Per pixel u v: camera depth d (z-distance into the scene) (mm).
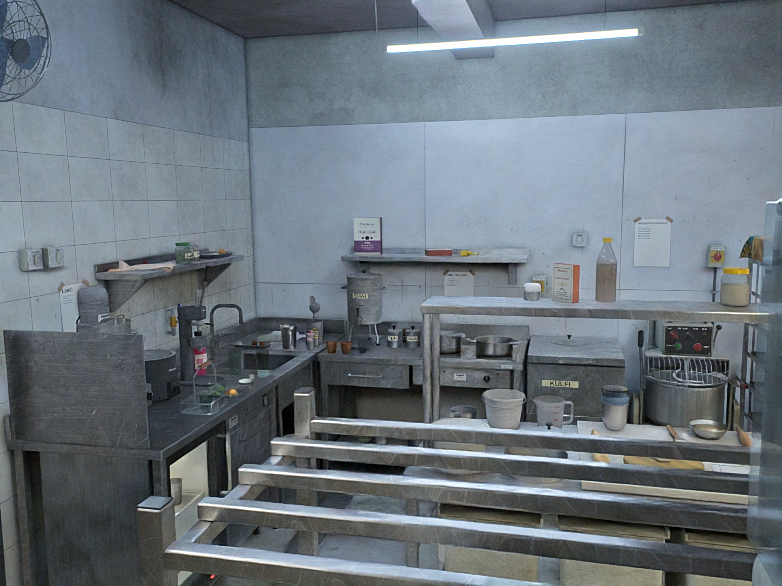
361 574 767
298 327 5056
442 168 4682
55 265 3056
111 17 3470
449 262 4759
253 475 1058
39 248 3024
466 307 2501
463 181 4661
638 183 4407
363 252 4722
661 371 4163
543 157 4520
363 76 4722
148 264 3630
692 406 3798
